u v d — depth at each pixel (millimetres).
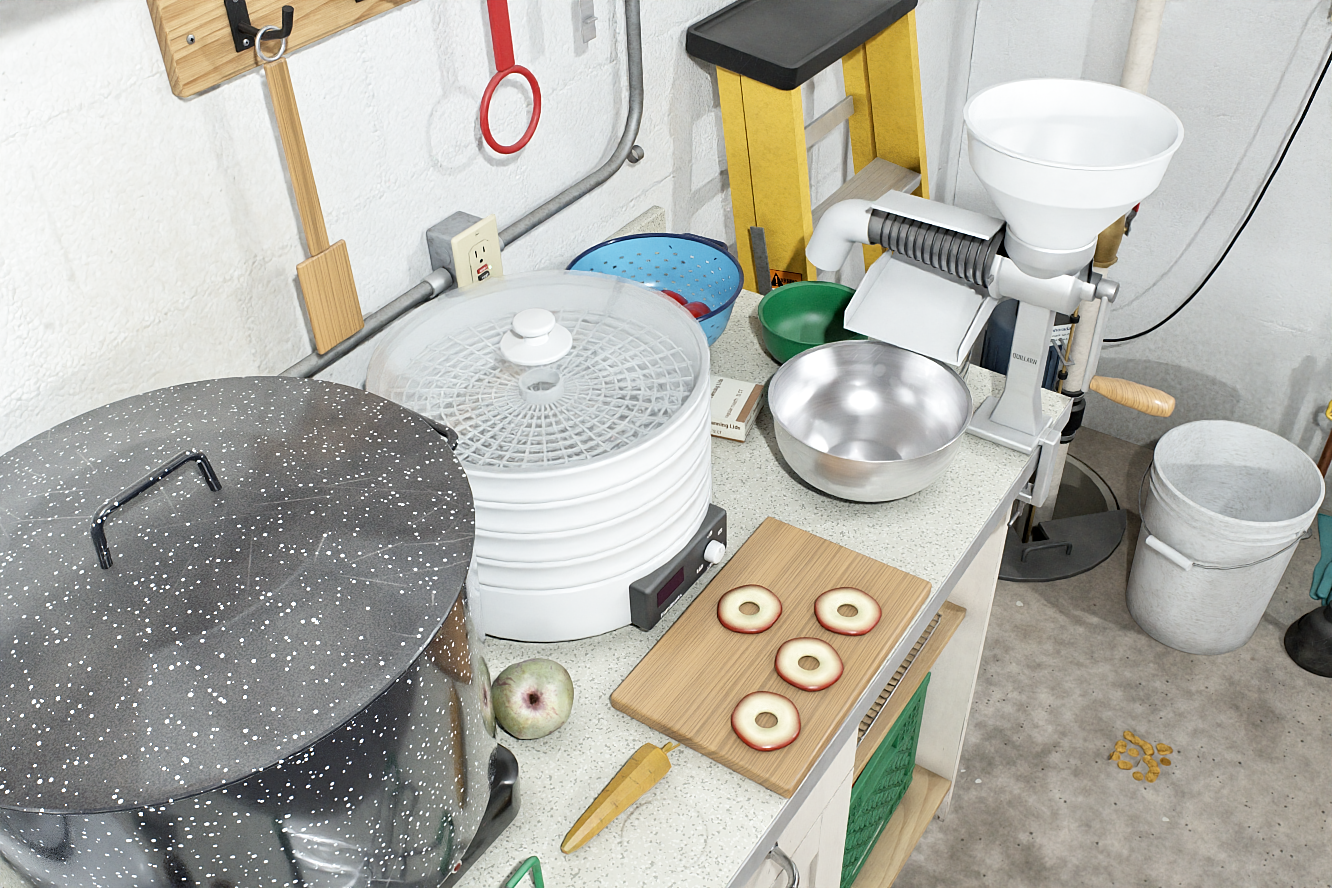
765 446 1392
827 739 1051
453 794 833
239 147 1072
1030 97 1239
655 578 1128
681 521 1138
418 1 1188
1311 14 2073
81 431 894
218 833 679
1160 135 1172
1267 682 2214
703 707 1078
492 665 1148
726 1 1653
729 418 1382
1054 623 2352
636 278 1581
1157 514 2179
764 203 1660
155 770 654
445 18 1226
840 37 1596
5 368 955
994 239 1259
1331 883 1888
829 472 1244
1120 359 2678
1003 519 1575
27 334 960
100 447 860
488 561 1085
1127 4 2253
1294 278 2346
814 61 1554
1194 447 2283
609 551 1089
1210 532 2079
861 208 1342
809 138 1813
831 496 1320
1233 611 2183
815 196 2101
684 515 1140
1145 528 2183
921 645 1656
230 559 753
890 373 1388
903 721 1706
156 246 1035
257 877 719
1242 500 2318
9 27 862
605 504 1053
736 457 1378
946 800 1974
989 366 2452
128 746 662
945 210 1275
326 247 1115
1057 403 1435
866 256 2063
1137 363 2654
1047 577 2434
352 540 774
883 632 1139
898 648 1147
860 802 1645
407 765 759
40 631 713
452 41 1246
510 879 899
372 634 724
